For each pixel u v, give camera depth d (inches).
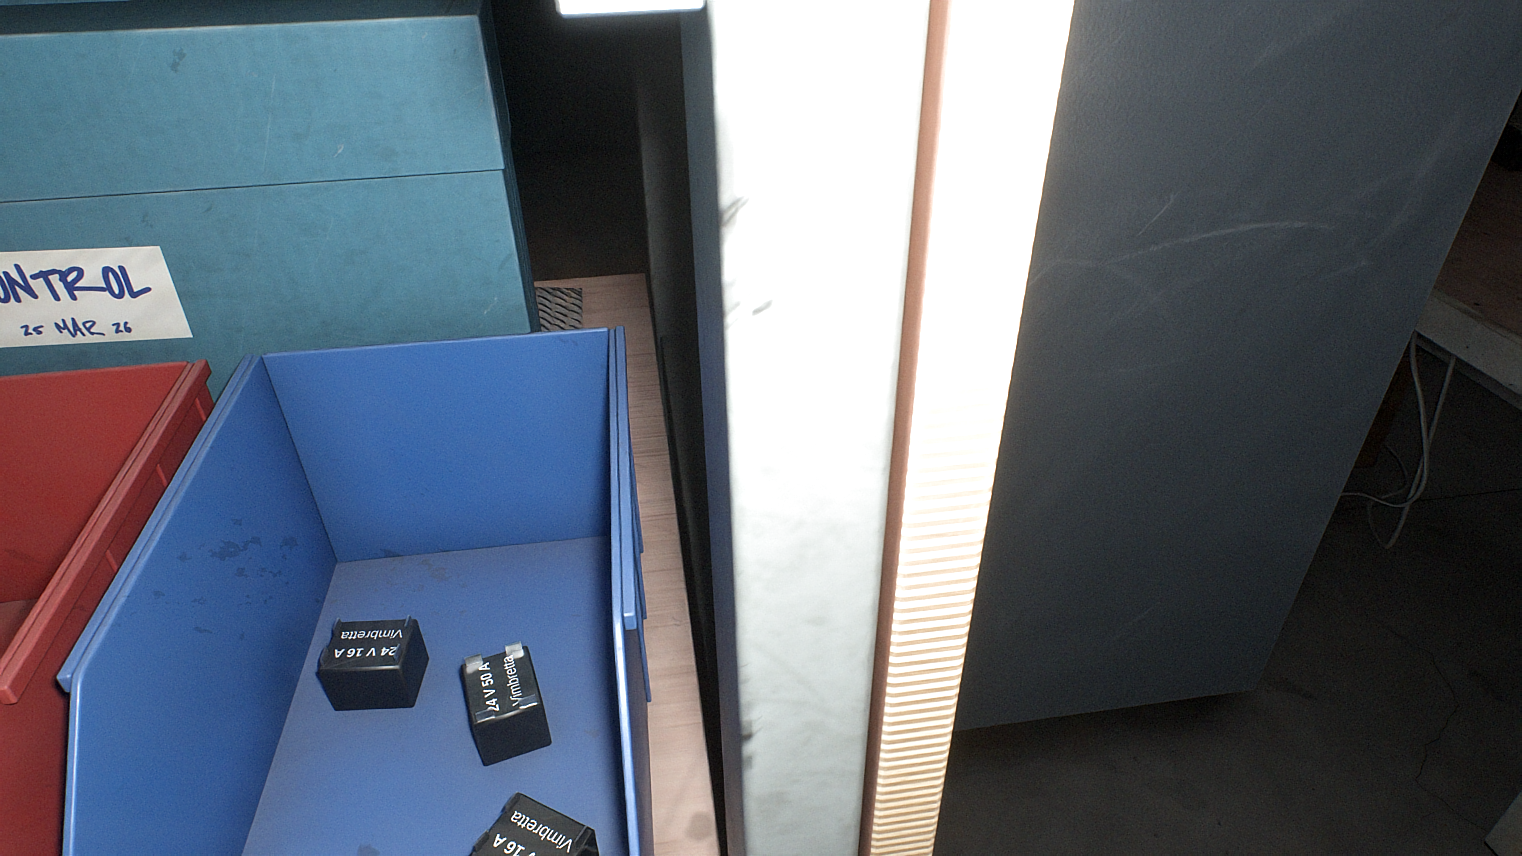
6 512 16.68
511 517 18.44
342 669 15.10
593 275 136.90
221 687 13.49
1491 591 84.75
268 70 14.01
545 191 162.74
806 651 7.77
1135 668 13.34
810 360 6.16
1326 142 9.07
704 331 7.71
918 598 7.38
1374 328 10.47
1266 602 12.94
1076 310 9.73
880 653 7.97
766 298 5.85
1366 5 8.36
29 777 10.73
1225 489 11.56
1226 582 12.57
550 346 16.41
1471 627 81.39
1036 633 12.58
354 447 17.05
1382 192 9.48
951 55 5.03
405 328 16.74
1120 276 9.57
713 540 9.35
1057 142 8.64
